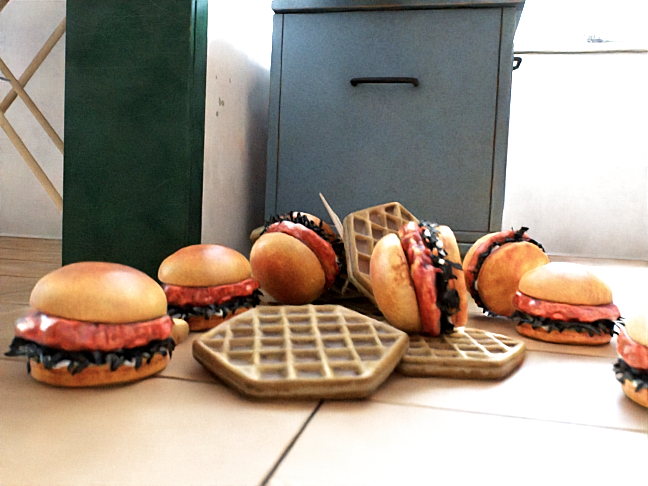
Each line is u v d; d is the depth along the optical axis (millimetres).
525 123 2414
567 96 2374
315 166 1184
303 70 1179
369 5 1130
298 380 442
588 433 406
